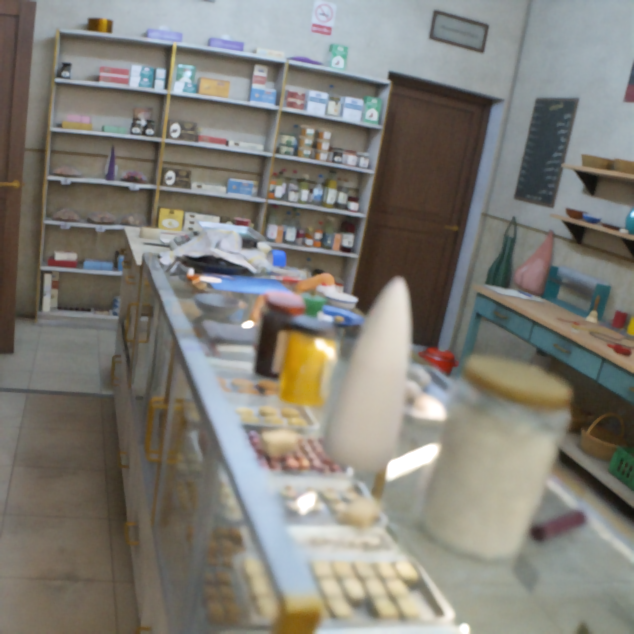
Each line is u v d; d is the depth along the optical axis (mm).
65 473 2953
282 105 4592
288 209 4942
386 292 949
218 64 4414
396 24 4404
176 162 4687
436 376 1447
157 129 4569
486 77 4635
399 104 4869
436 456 863
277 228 4852
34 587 2230
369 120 4509
